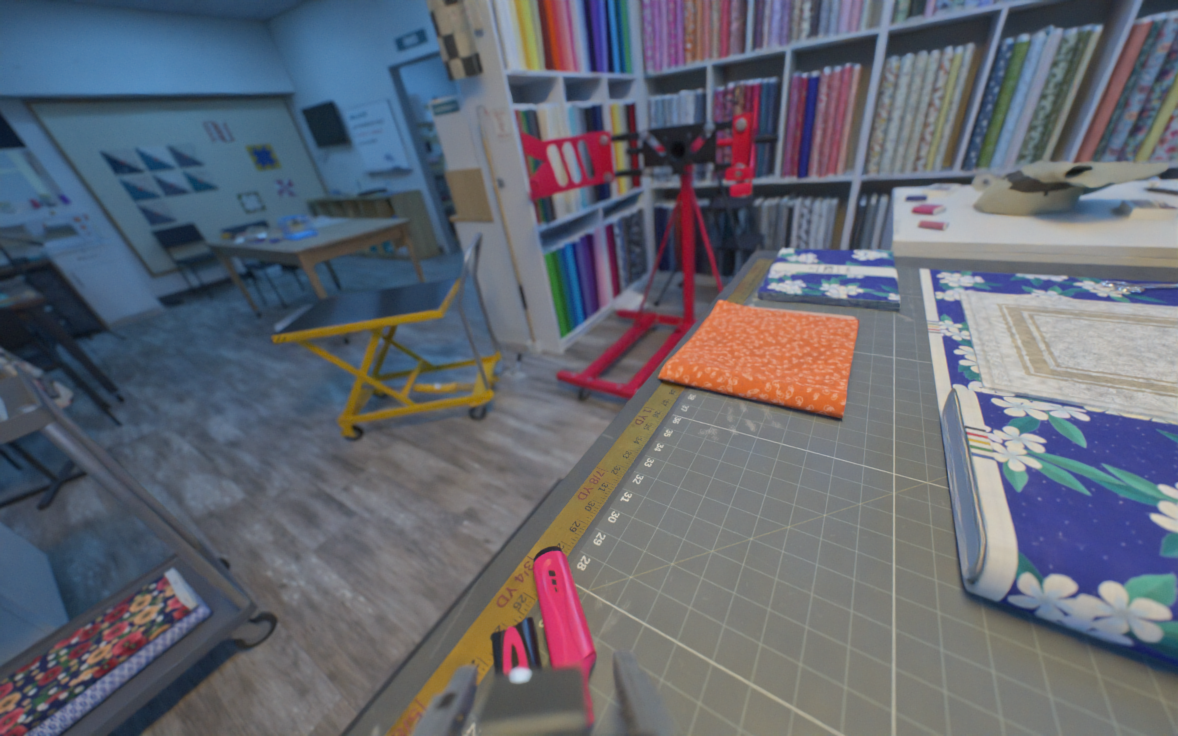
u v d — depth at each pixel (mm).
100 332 4042
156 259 4615
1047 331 541
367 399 2146
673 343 2231
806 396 460
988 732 222
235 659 1172
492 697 119
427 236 5150
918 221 909
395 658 1124
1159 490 277
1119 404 413
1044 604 249
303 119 5464
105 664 974
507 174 2055
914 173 2260
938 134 2138
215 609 1155
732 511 363
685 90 2900
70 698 934
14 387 928
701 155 1841
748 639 274
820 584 300
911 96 2116
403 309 1759
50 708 911
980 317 593
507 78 1937
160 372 3031
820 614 283
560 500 397
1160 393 420
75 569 1523
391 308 1789
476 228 2389
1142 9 1802
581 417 1963
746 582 307
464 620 308
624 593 311
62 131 3940
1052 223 836
